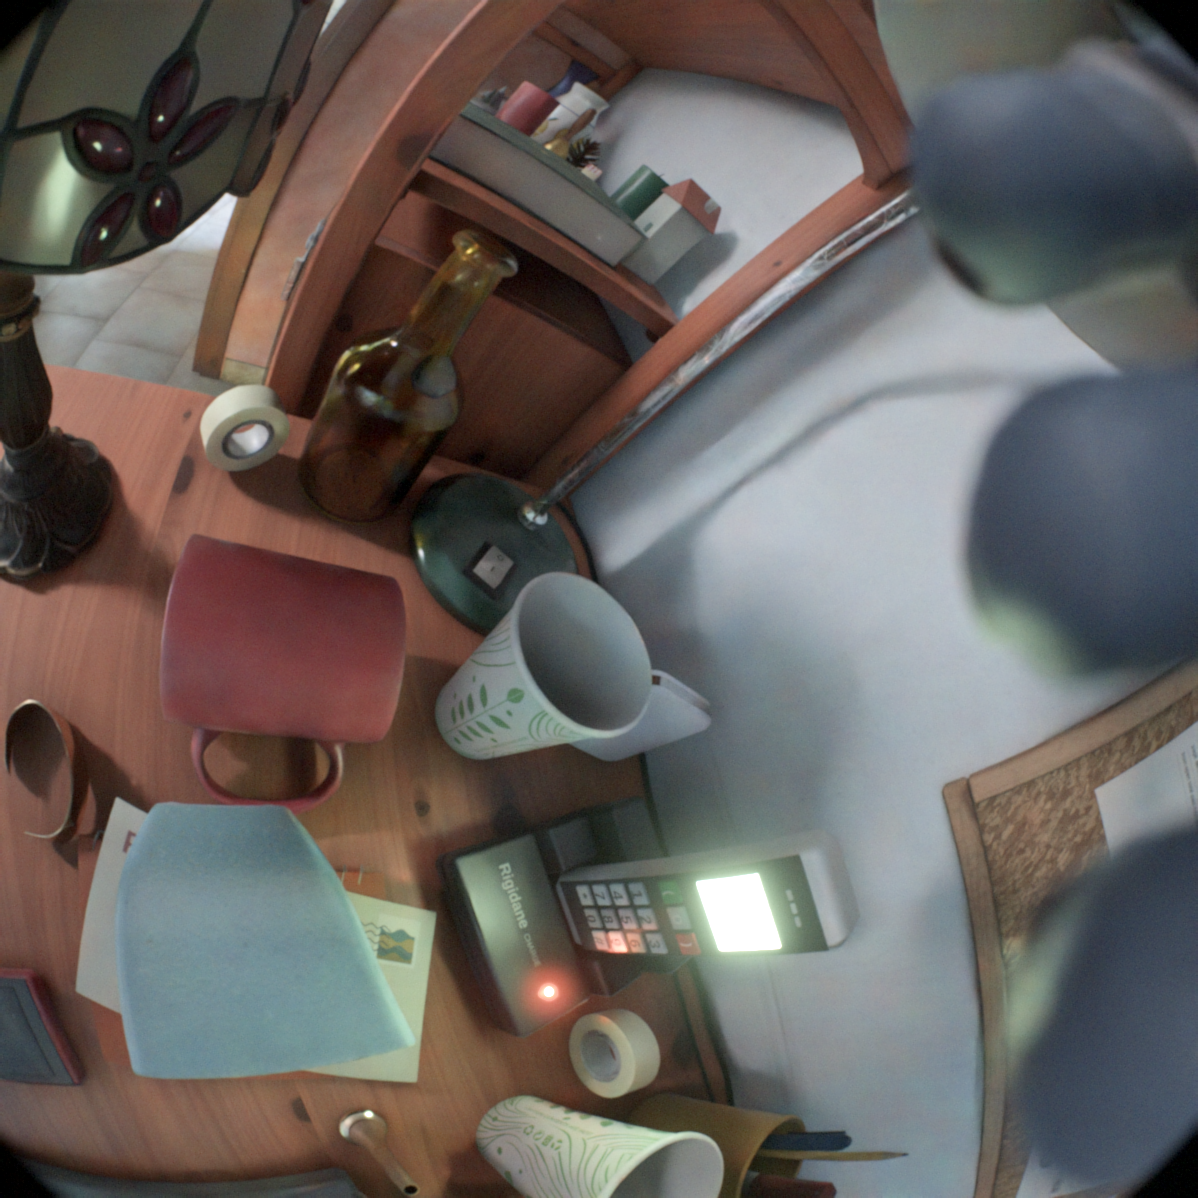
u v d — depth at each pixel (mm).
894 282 247
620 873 200
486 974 176
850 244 172
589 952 211
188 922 74
